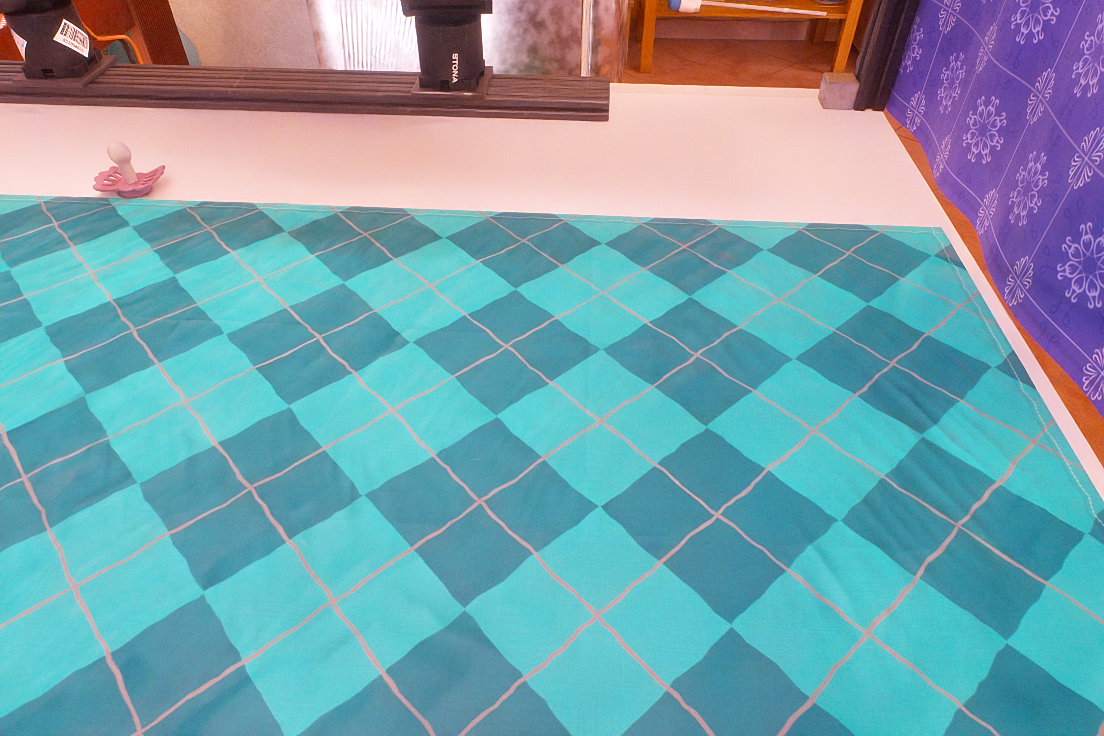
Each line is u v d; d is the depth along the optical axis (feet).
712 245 1.806
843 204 1.955
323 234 1.836
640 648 1.055
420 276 1.708
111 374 1.463
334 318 1.595
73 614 1.090
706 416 1.387
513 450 1.324
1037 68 1.626
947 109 2.036
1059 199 1.479
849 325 1.584
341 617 1.088
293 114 2.346
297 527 1.202
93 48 2.435
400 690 1.010
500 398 1.420
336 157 2.137
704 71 10.091
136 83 2.362
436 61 2.216
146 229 1.850
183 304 1.629
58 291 1.662
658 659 1.043
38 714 0.985
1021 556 1.168
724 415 1.389
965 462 1.308
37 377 1.458
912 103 2.244
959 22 1.997
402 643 1.059
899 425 1.372
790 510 1.230
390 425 1.368
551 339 1.546
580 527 1.204
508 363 1.492
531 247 1.797
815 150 2.179
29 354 1.507
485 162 2.118
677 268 1.735
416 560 1.158
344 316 1.600
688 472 1.289
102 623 1.080
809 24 10.823
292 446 1.329
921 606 1.104
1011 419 1.384
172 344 1.531
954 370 1.481
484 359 1.501
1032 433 1.359
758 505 1.237
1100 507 1.237
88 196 1.972
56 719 0.980
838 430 1.362
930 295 1.662
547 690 1.010
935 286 1.687
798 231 1.853
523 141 2.215
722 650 1.053
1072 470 1.295
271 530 1.198
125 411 1.391
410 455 1.315
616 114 2.354
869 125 2.303
